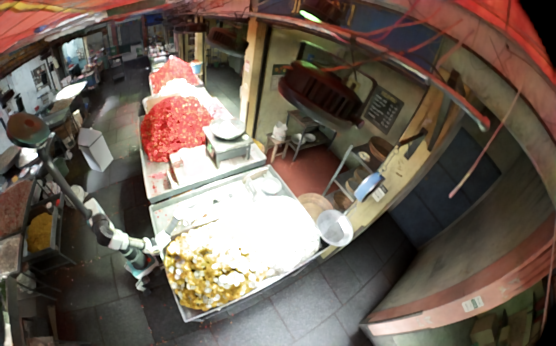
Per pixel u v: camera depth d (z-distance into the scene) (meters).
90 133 2.350
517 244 0.327
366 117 2.841
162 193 1.610
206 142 1.945
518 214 0.429
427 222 2.239
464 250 1.065
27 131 0.406
